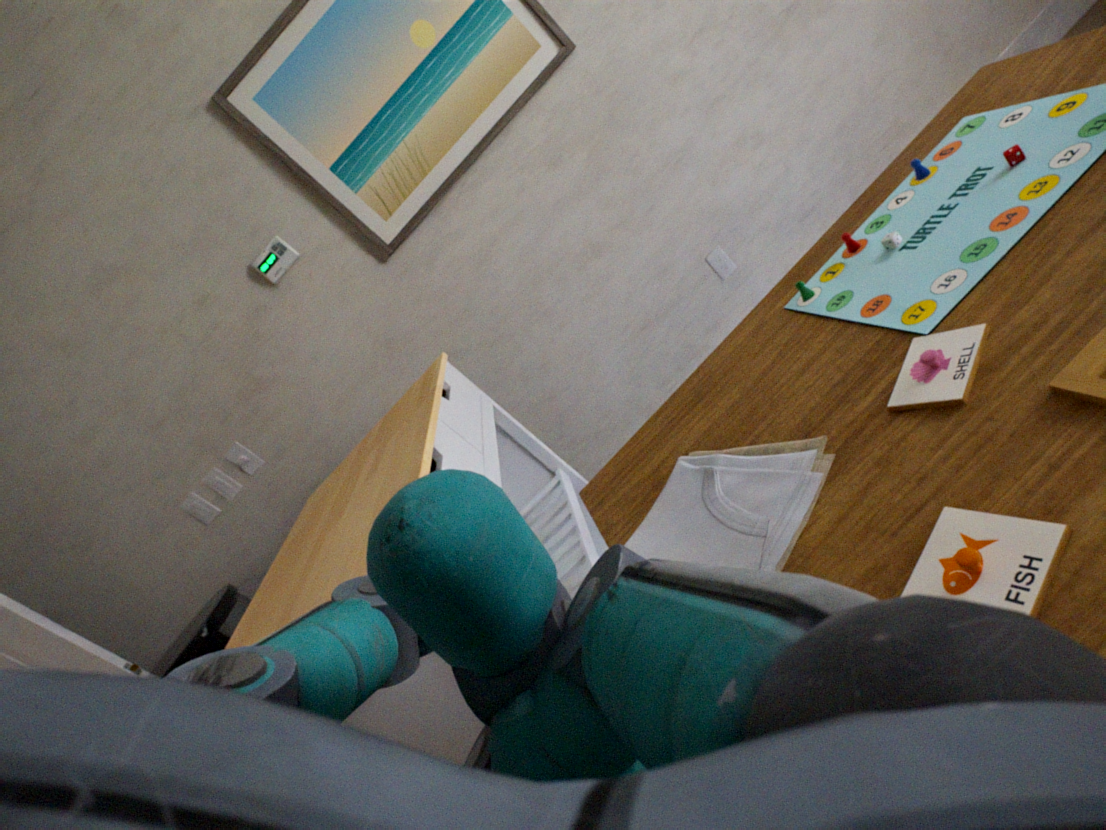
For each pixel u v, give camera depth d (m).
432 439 1.053
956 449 0.478
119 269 1.793
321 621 0.097
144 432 1.931
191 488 2.007
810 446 0.602
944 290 0.609
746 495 0.609
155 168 1.741
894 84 2.101
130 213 1.759
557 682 0.073
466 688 0.078
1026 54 0.800
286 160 1.777
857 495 0.522
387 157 1.840
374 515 0.938
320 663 0.089
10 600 1.742
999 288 0.558
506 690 0.078
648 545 0.666
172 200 1.772
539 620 0.076
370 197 1.861
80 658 1.802
